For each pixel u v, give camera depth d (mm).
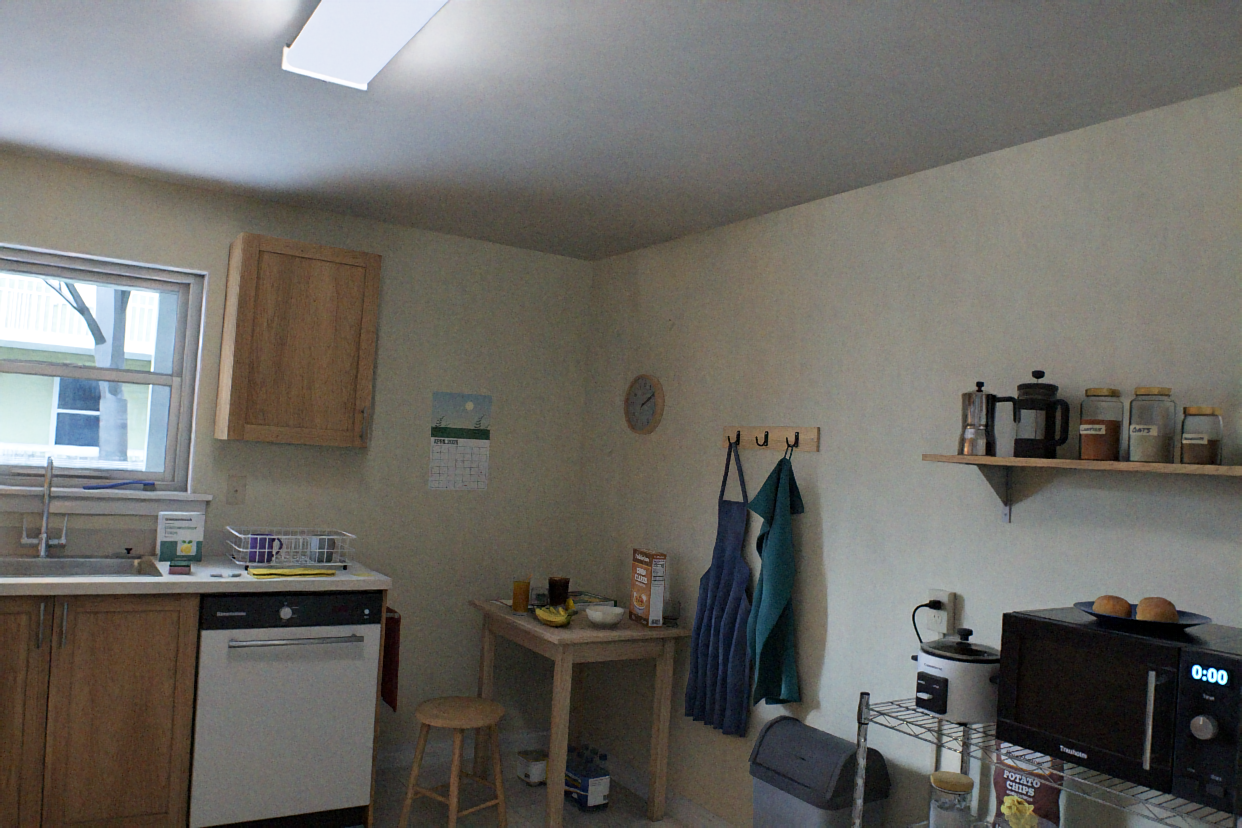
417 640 3969
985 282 2563
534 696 4276
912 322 2774
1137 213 2204
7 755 2643
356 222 3824
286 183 3368
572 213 3563
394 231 3914
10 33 2145
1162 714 1654
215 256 3524
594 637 3292
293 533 3666
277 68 2297
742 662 3242
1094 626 1818
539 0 1871
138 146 3004
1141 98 2130
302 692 3087
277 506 3652
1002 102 2223
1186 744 1613
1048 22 1809
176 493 3415
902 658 2707
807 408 3130
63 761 2718
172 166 3221
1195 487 2043
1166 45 1859
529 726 4262
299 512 3699
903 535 2742
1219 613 1977
